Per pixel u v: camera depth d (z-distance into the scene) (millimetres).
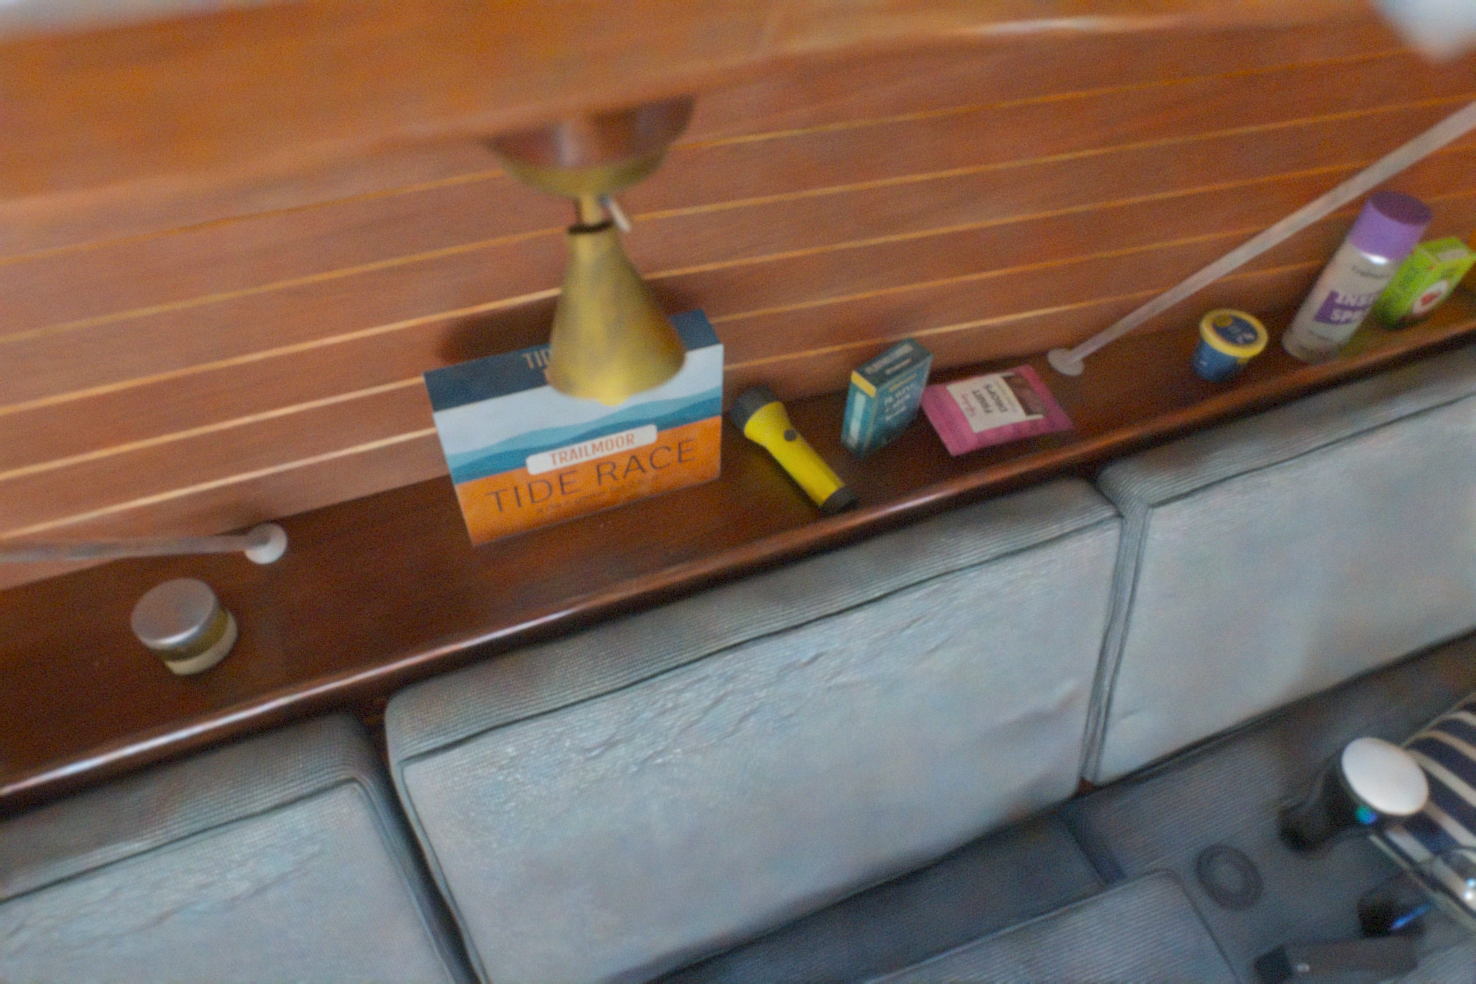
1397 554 1155
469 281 874
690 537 965
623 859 881
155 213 738
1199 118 1011
